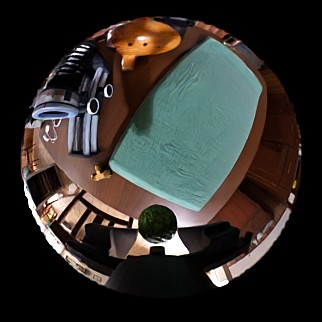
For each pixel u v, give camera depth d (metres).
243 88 0.140
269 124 0.639
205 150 0.175
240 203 0.805
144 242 1.327
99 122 0.157
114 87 0.141
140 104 0.155
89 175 0.182
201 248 0.050
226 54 0.103
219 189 0.208
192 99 0.150
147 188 0.187
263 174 0.618
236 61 0.106
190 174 0.183
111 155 0.167
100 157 0.174
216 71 0.132
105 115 0.155
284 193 0.243
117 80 0.137
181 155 0.174
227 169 0.189
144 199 0.201
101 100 0.134
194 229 0.070
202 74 0.135
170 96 0.147
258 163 0.741
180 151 0.173
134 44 0.068
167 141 0.167
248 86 0.137
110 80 0.136
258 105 0.156
